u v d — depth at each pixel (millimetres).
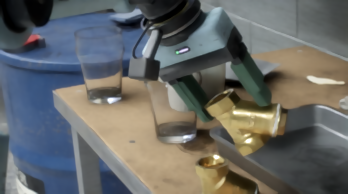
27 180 1831
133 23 1979
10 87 1748
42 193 1801
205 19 782
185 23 758
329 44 1579
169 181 1019
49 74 1642
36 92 1680
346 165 1032
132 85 1432
